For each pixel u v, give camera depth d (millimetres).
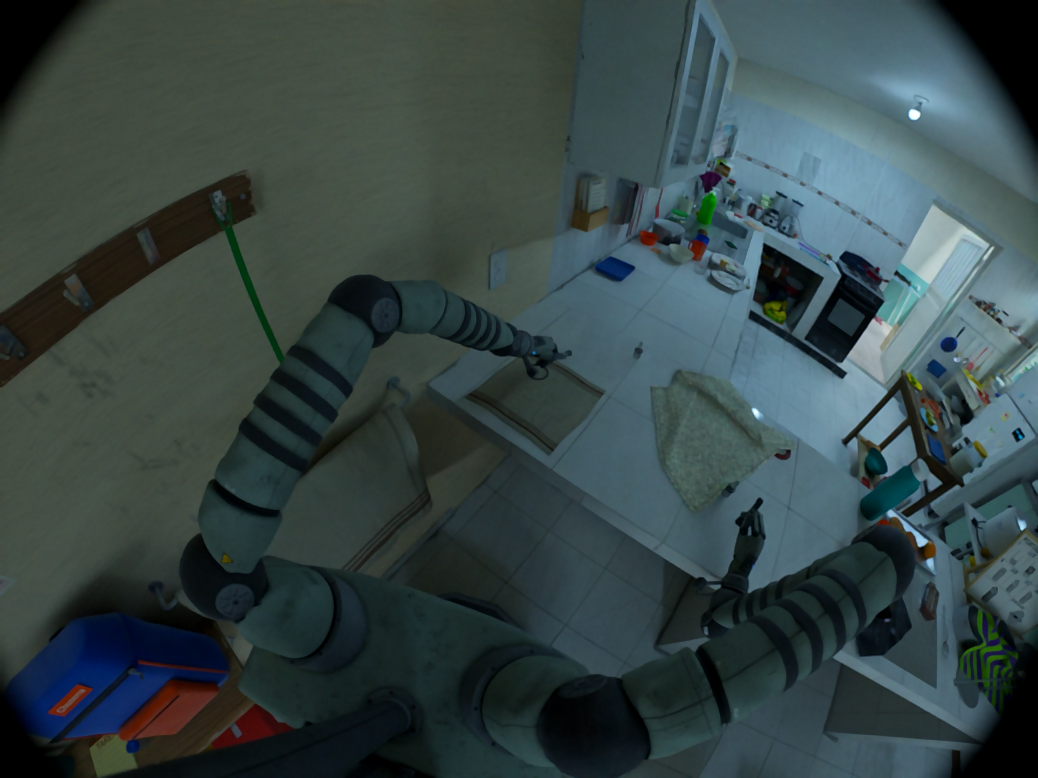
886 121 1272
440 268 779
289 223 436
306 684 365
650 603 1386
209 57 189
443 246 746
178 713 335
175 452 425
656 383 1020
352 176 476
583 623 1333
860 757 628
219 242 357
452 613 475
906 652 401
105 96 128
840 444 2026
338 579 468
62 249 168
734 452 857
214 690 428
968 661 313
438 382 975
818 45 879
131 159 191
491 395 953
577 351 1092
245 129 291
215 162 286
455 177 652
